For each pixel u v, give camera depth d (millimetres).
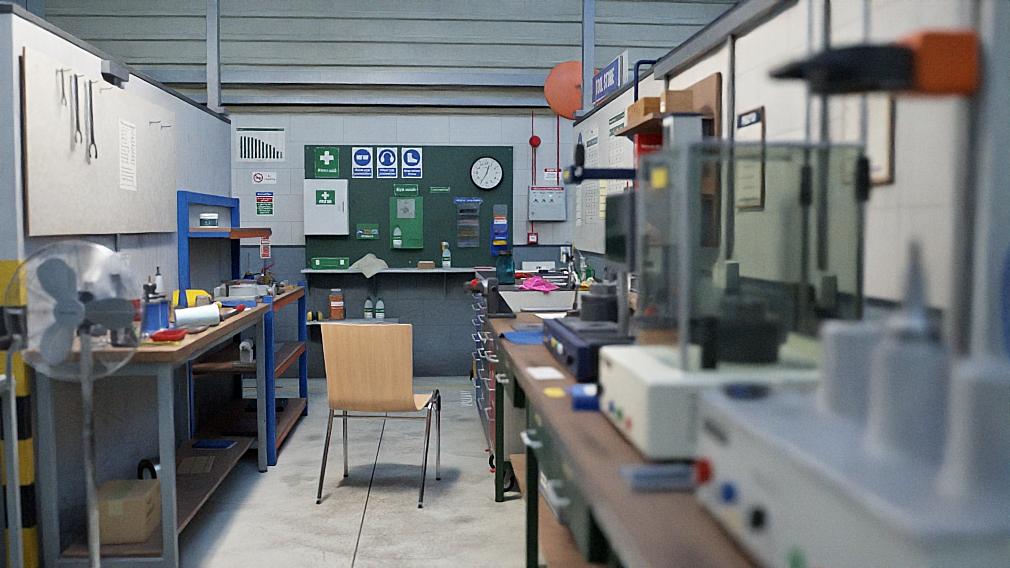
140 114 4012
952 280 1149
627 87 4469
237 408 5712
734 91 2911
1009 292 1059
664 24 7709
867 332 1091
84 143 3348
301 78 7389
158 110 4283
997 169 1086
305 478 4583
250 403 5726
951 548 679
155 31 7363
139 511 3092
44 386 2914
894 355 914
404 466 4822
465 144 7612
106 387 3639
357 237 7534
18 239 2851
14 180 2835
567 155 7691
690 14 7730
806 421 1077
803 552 910
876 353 937
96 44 7329
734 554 1096
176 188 4683
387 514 4013
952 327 1150
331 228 7412
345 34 7496
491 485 4470
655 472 1398
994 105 1081
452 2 7553
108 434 3655
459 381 7477
